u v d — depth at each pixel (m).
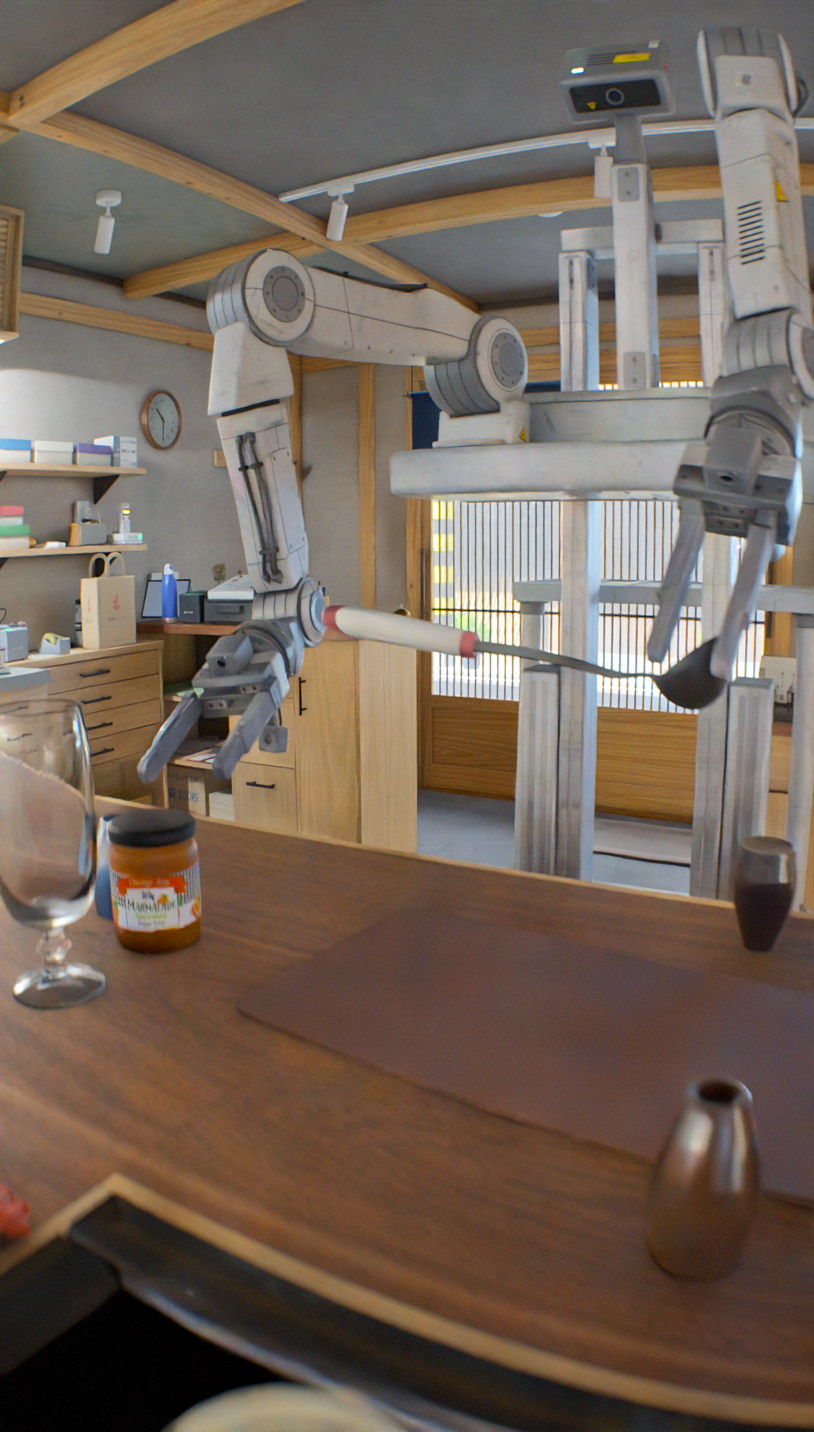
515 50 1.995
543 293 4.378
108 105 2.179
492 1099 0.447
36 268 3.471
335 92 2.248
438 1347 0.285
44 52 1.792
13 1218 0.332
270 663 0.852
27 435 3.564
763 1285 0.306
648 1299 0.309
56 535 3.765
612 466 0.979
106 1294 0.313
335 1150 0.413
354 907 0.714
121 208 3.017
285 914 0.700
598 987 0.564
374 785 3.745
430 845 4.227
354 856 0.834
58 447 3.498
